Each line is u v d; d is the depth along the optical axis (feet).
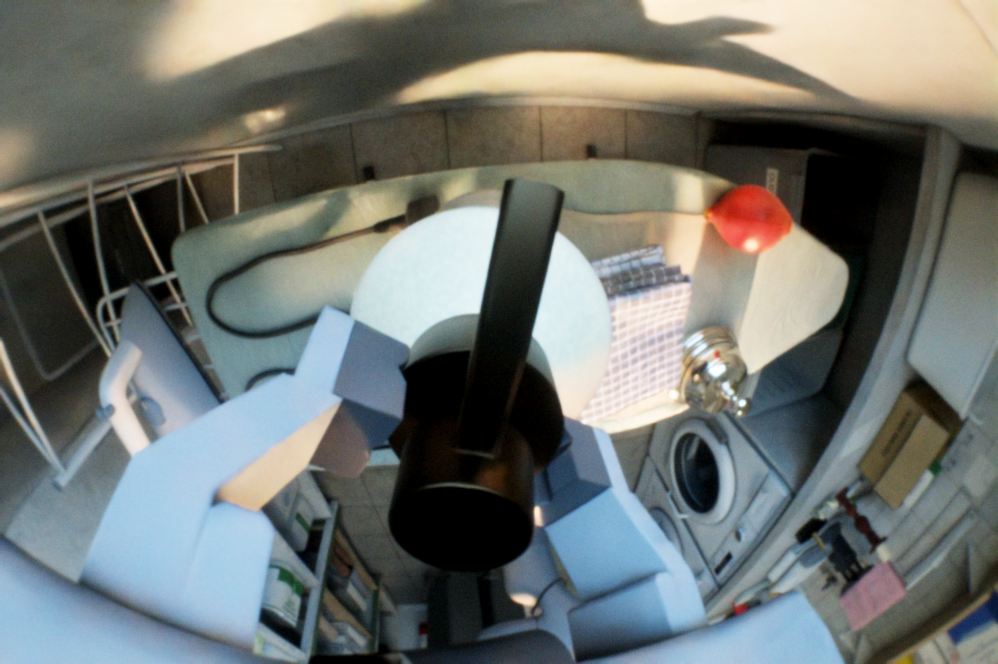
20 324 1.347
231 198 3.410
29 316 1.740
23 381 1.623
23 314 1.665
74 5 0.223
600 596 0.191
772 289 1.294
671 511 5.005
